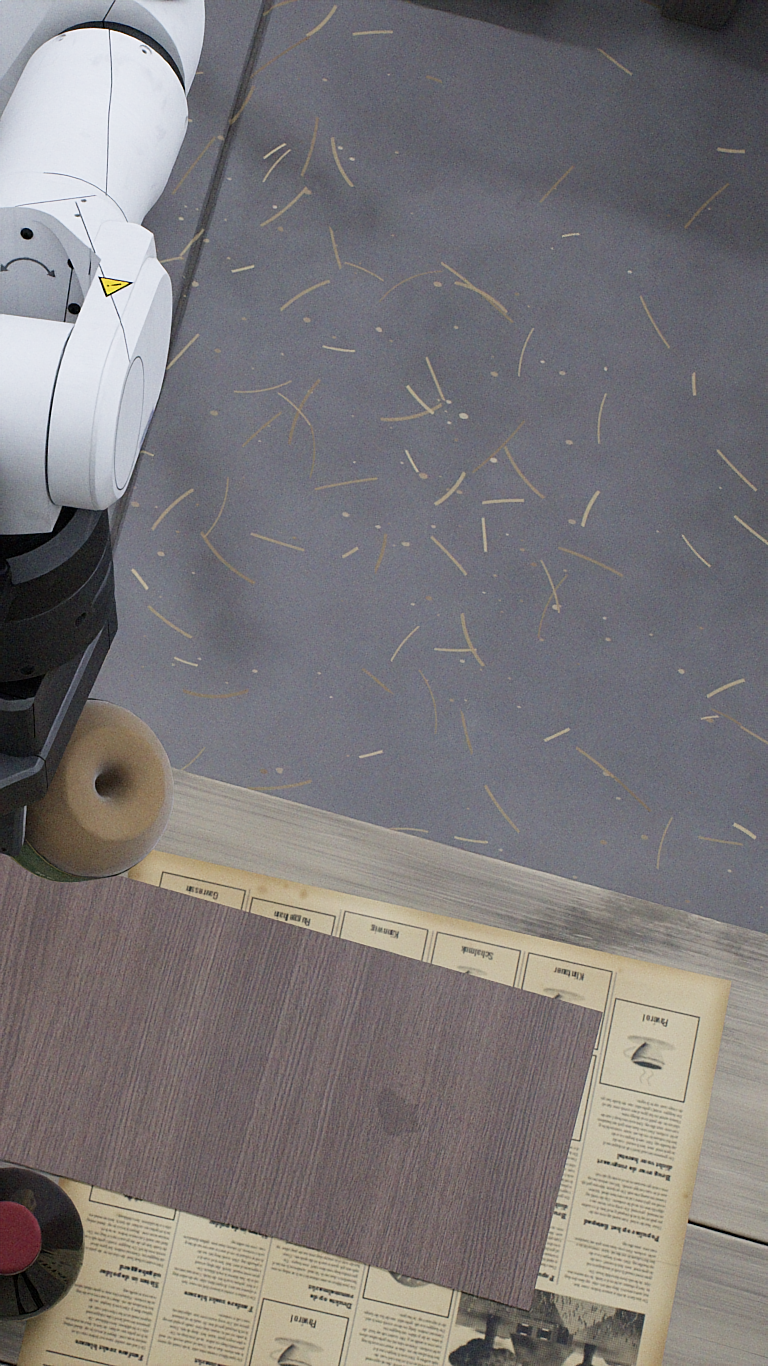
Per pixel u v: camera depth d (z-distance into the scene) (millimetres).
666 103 2481
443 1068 1458
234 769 2362
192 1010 1463
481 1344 1432
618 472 2415
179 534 2401
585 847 2351
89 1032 1460
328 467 2414
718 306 2444
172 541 2400
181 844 1481
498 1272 1438
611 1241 1442
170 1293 1436
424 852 1481
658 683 2379
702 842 2353
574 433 2421
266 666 2379
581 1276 1439
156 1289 1436
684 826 2355
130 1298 1435
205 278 2446
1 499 947
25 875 1476
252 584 2393
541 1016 1463
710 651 2385
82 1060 1457
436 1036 1461
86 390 916
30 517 952
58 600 1000
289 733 2368
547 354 2435
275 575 2395
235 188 2462
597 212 2460
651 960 1471
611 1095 1457
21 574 979
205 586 2393
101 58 1055
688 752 2368
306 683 2377
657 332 2439
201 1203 1443
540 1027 1462
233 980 1466
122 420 932
